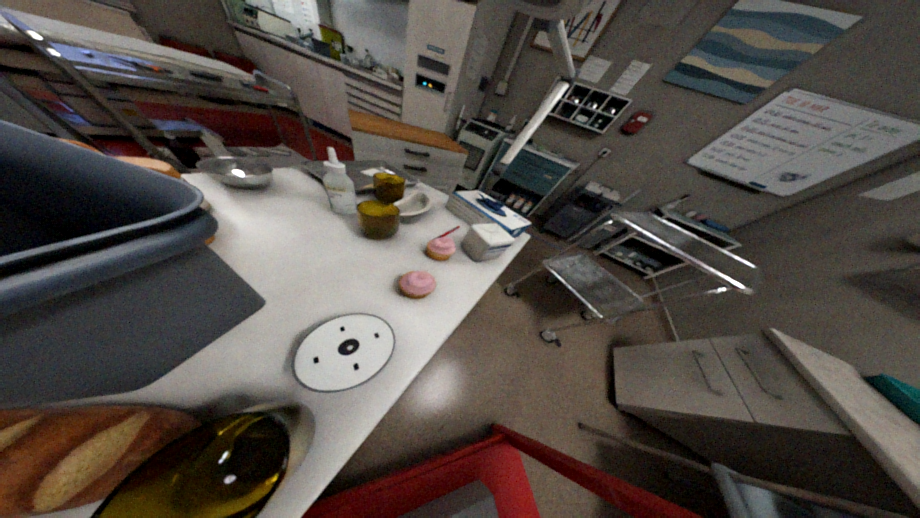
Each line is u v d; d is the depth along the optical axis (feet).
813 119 4.074
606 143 5.936
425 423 2.389
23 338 0.208
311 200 1.407
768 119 4.327
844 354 2.756
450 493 1.733
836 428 1.592
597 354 3.916
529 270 5.463
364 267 1.085
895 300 2.770
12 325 0.197
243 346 0.679
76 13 5.653
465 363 3.062
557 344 3.513
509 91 6.252
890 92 3.565
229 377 0.612
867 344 2.677
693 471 2.813
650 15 4.215
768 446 2.044
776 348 2.189
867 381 1.998
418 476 1.770
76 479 0.369
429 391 2.649
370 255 1.165
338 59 7.944
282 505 0.472
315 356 0.617
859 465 1.661
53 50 2.241
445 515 1.499
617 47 4.693
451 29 4.679
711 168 5.212
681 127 5.022
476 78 5.768
